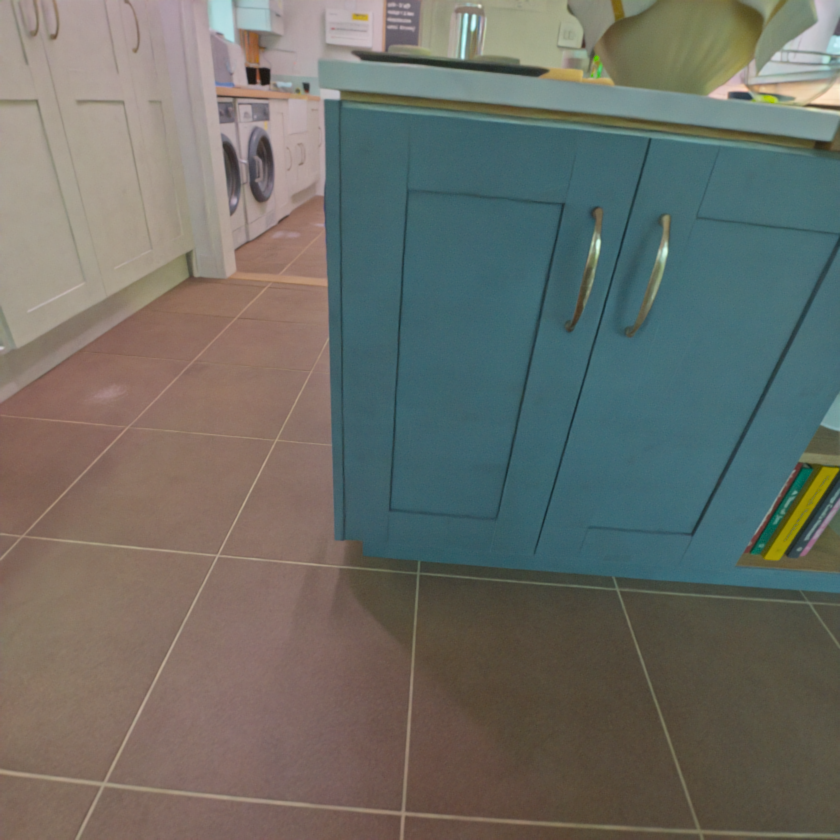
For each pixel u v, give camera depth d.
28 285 1.533
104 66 1.770
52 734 0.761
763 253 0.681
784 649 0.996
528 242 0.687
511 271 0.710
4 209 1.415
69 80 1.600
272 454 1.412
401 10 4.310
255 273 2.781
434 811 0.721
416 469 0.910
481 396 0.822
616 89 0.558
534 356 0.772
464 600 1.044
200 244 2.593
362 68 0.558
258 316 2.263
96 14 1.696
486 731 0.823
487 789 0.750
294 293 2.559
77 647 0.885
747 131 0.592
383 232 0.681
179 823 0.681
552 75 0.953
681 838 0.711
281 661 0.899
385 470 0.905
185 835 0.670
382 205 0.662
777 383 0.779
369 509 0.958
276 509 1.228
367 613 0.999
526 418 0.833
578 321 0.738
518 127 0.607
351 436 0.867
